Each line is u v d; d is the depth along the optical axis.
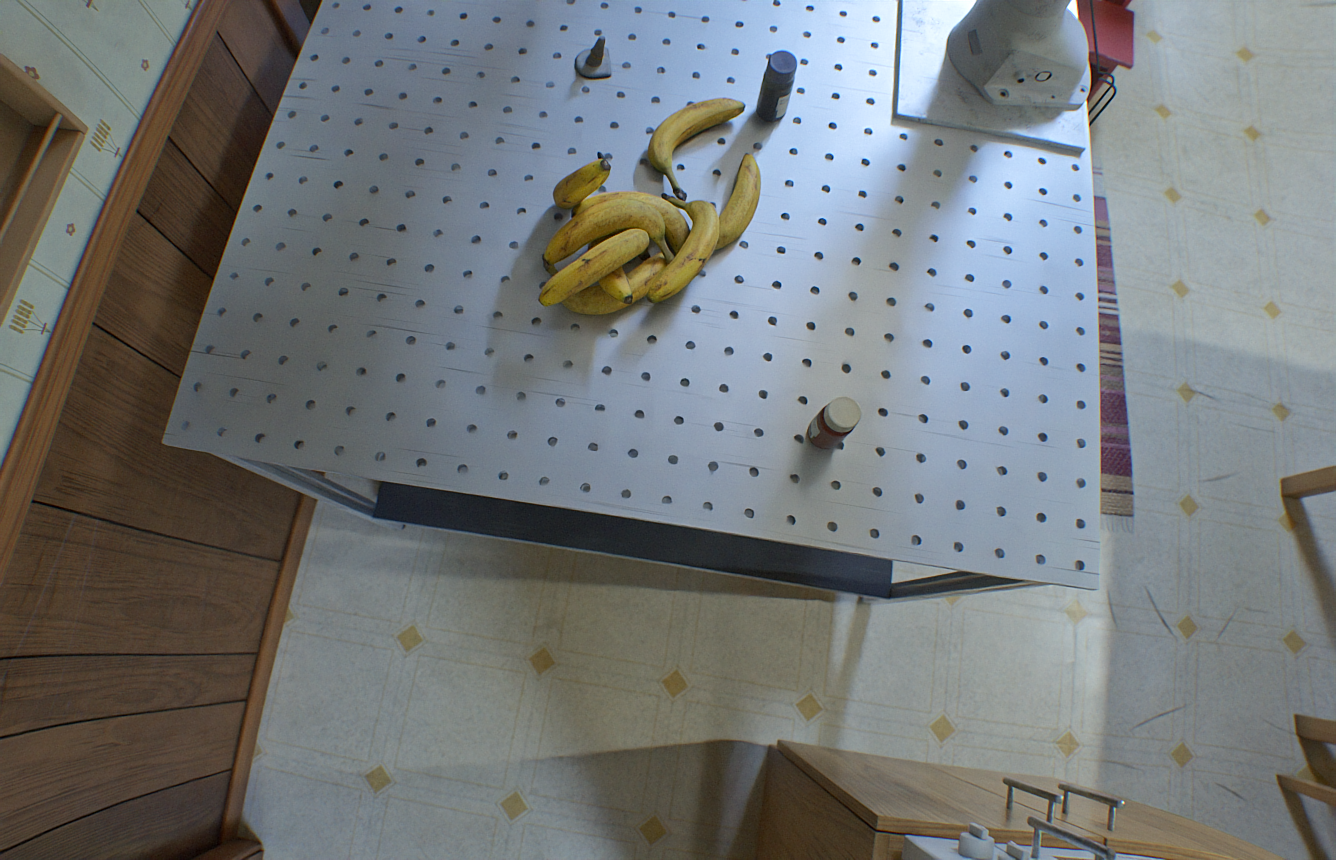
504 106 1.074
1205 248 2.070
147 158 1.035
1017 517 0.933
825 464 0.945
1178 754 1.699
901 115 1.076
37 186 0.814
